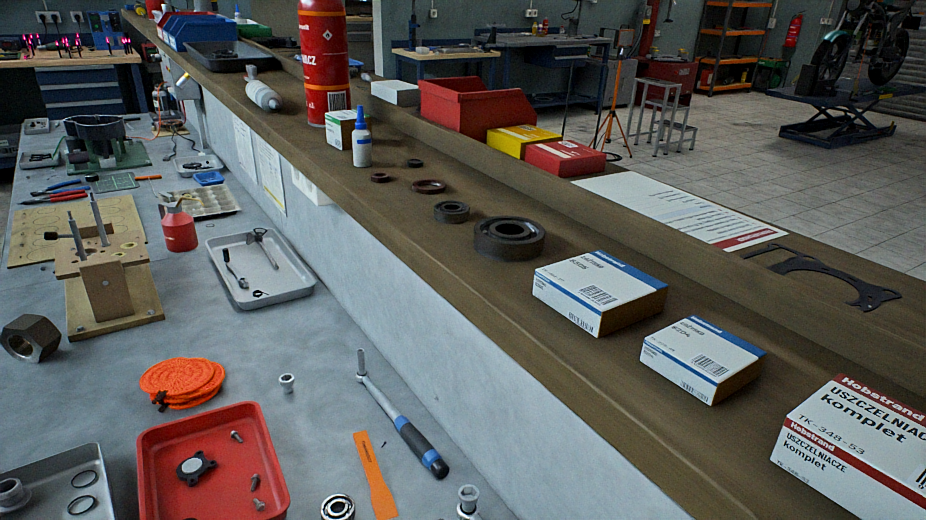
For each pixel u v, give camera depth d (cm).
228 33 148.4
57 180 189.3
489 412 78.8
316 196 107.5
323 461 87.0
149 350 109.7
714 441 29.8
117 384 100.7
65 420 92.5
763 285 40.6
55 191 177.9
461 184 63.9
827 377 35.1
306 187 111.3
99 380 101.5
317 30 77.4
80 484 81.2
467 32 647.7
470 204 58.5
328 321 121.0
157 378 97.8
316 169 68.3
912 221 435.2
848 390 29.2
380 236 56.0
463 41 645.7
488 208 57.8
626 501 58.1
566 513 68.1
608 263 42.9
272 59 130.4
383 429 93.5
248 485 82.0
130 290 126.0
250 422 93.1
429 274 48.6
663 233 47.1
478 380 79.4
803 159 577.2
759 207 449.3
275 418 94.8
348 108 84.5
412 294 92.0
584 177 67.8
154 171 200.9
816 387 34.1
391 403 96.6
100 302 112.9
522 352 39.0
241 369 105.7
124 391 99.2
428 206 57.6
